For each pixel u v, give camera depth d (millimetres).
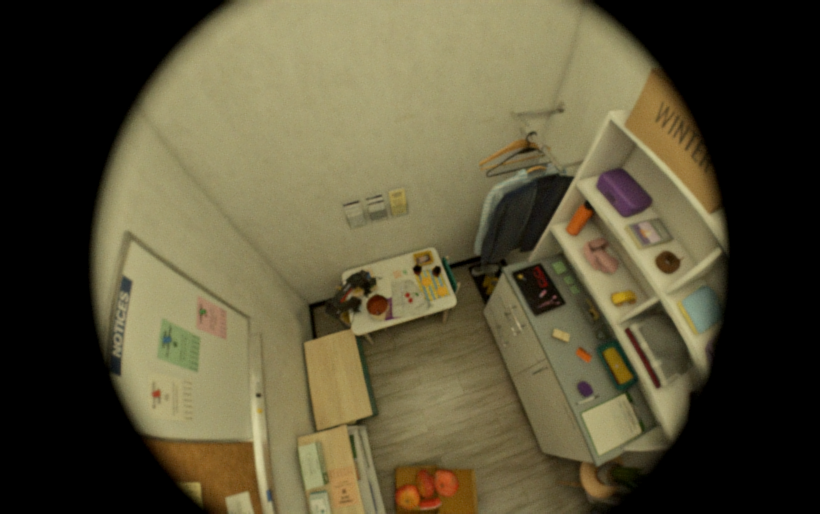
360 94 1148
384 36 978
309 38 911
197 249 1140
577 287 1650
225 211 1438
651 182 1022
